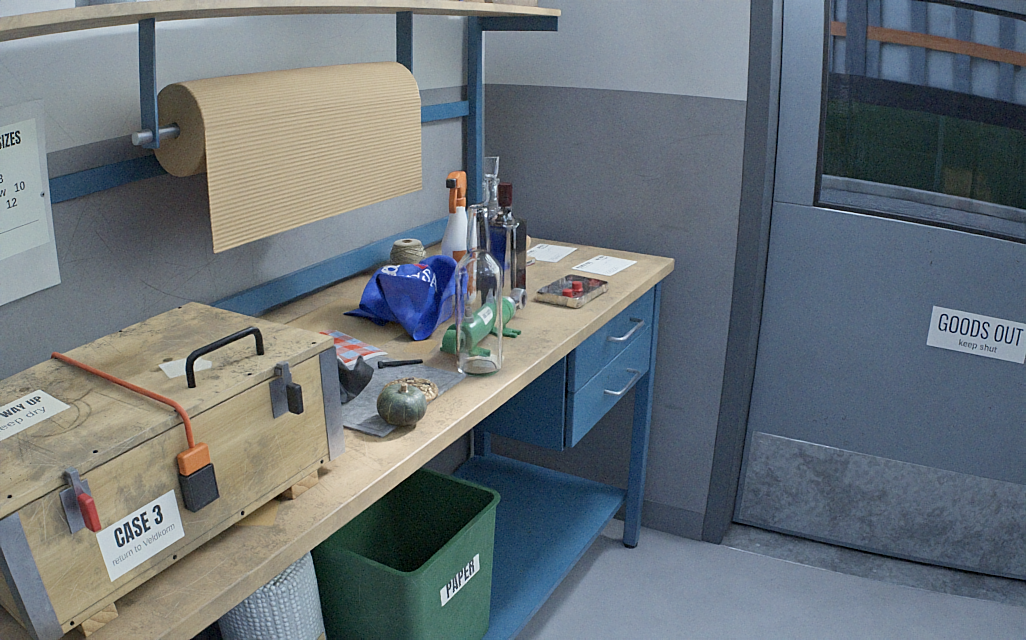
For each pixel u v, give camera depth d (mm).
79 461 658
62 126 1087
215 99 1116
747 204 1962
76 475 638
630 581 2149
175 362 884
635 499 2235
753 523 2368
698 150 1977
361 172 1442
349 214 1796
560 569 1924
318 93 1307
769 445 2265
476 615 1620
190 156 1126
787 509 2295
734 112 1901
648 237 2118
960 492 2006
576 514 2158
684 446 2257
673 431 2259
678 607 2035
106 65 1137
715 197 1995
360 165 1435
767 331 2169
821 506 2238
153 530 747
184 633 723
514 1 1782
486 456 2457
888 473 2105
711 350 2129
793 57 1902
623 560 2242
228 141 1140
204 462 787
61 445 682
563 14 2030
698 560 2233
